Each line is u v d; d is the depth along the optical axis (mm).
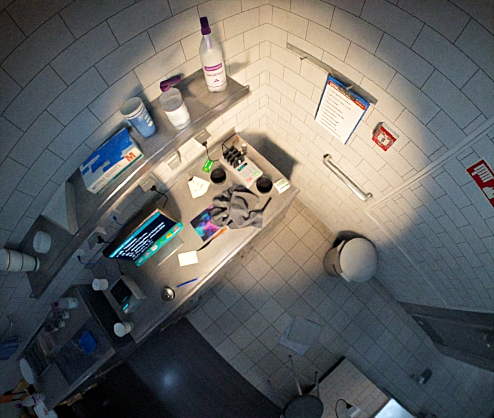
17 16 160
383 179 1004
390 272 1603
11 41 190
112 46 441
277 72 1035
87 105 523
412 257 1197
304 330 1809
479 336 901
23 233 566
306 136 1301
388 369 1632
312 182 1691
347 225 1712
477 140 446
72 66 388
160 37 537
